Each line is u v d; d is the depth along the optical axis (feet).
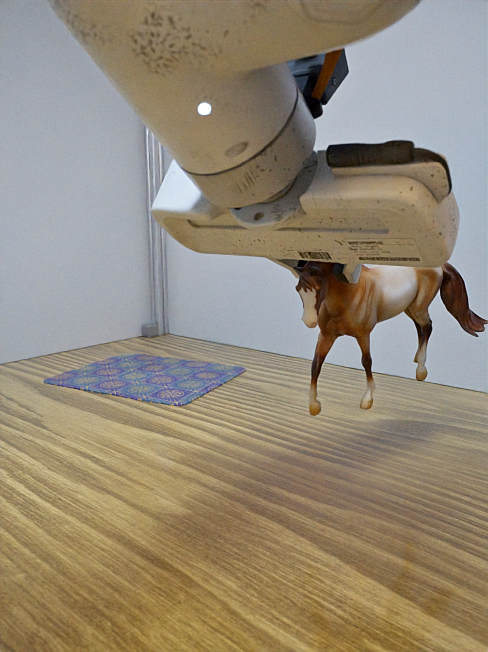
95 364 3.011
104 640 0.987
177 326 3.862
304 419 2.140
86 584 1.144
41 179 3.107
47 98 3.076
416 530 1.345
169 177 1.136
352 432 2.000
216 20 0.591
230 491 1.550
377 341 2.811
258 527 1.361
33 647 0.971
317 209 0.945
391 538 1.311
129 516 1.416
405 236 0.932
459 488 1.563
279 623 1.028
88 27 0.627
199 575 1.172
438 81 2.413
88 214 3.383
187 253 3.678
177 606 1.076
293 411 2.235
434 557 1.234
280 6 0.564
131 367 2.942
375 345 2.822
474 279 2.437
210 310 3.611
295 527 1.361
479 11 2.260
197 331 3.728
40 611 1.063
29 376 2.790
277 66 0.758
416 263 1.004
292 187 0.986
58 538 1.316
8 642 0.983
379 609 1.065
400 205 0.854
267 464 1.728
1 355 3.046
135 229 3.692
